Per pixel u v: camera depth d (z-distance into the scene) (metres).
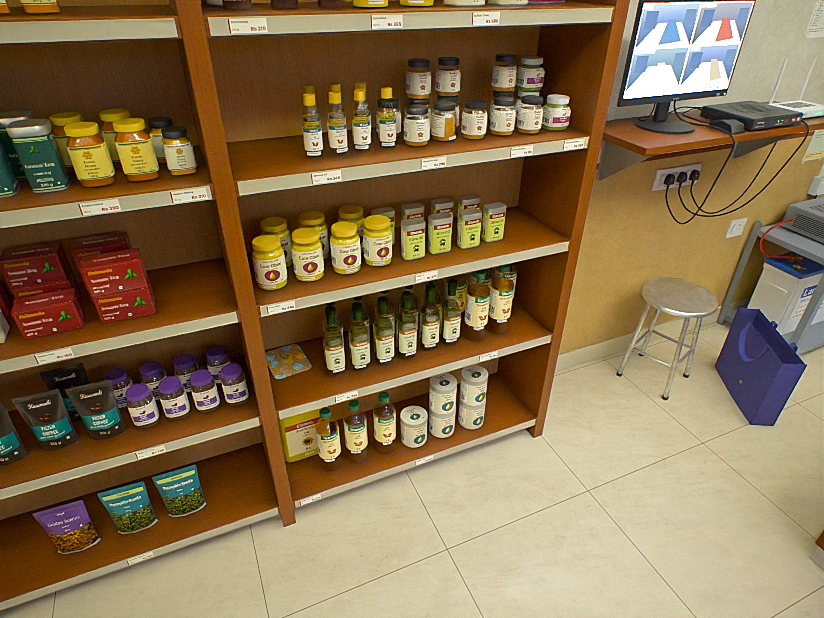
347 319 1.925
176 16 1.004
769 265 2.660
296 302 1.430
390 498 1.987
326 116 1.525
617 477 2.079
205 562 1.769
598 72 1.471
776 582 1.732
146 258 1.522
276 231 1.487
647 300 2.312
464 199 1.718
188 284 1.474
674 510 1.956
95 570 1.622
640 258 2.447
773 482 2.067
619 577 1.740
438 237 1.615
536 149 1.496
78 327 1.292
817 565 1.780
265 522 1.897
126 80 1.286
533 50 1.684
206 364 1.776
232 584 1.707
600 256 2.328
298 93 1.462
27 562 1.637
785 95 2.287
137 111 1.329
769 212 2.678
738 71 2.105
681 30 1.685
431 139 1.494
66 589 1.688
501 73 1.535
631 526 1.899
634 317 2.664
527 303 2.060
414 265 1.580
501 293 1.832
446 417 2.020
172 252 1.543
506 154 1.463
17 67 1.191
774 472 2.108
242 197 1.545
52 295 1.274
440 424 2.041
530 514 1.936
